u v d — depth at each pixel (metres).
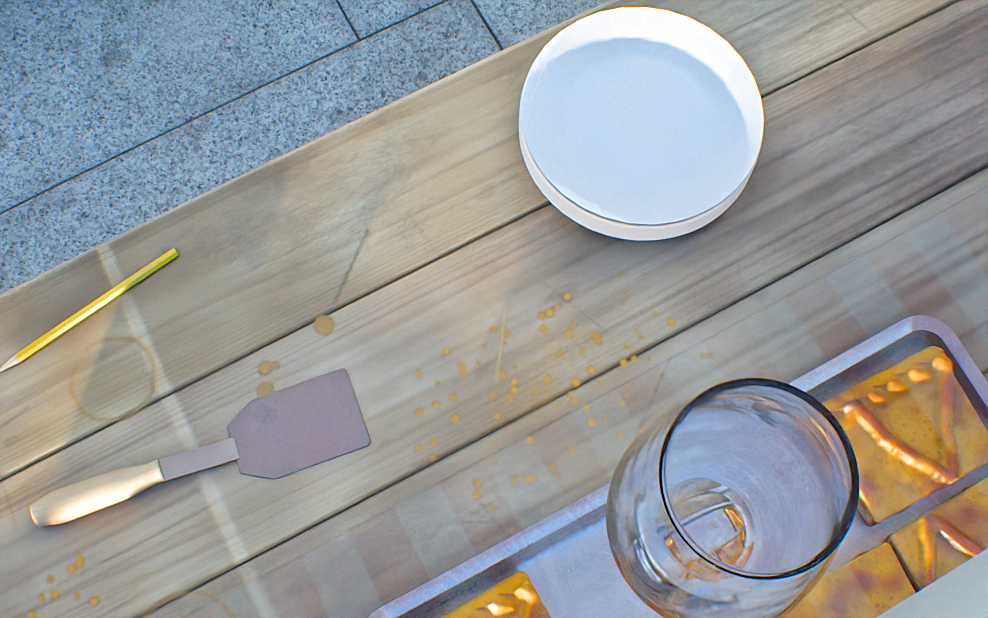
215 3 1.996
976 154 0.913
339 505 0.824
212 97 1.934
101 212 1.867
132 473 0.811
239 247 0.890
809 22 0.953
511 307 0.873
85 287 0.879
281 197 0.903
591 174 0.876
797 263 0.883
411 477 0.832
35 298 0.877
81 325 0.869
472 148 0.916
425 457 0.836
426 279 0.880
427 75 1.943
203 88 1.940
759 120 0.874
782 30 0.951
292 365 0.858
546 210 0.898
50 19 1.989
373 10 1.988
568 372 0.856
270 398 0.849
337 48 1.964
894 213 0.898
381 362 0.859
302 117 1.921
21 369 0.858
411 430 0.842
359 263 0.885
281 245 0.890
